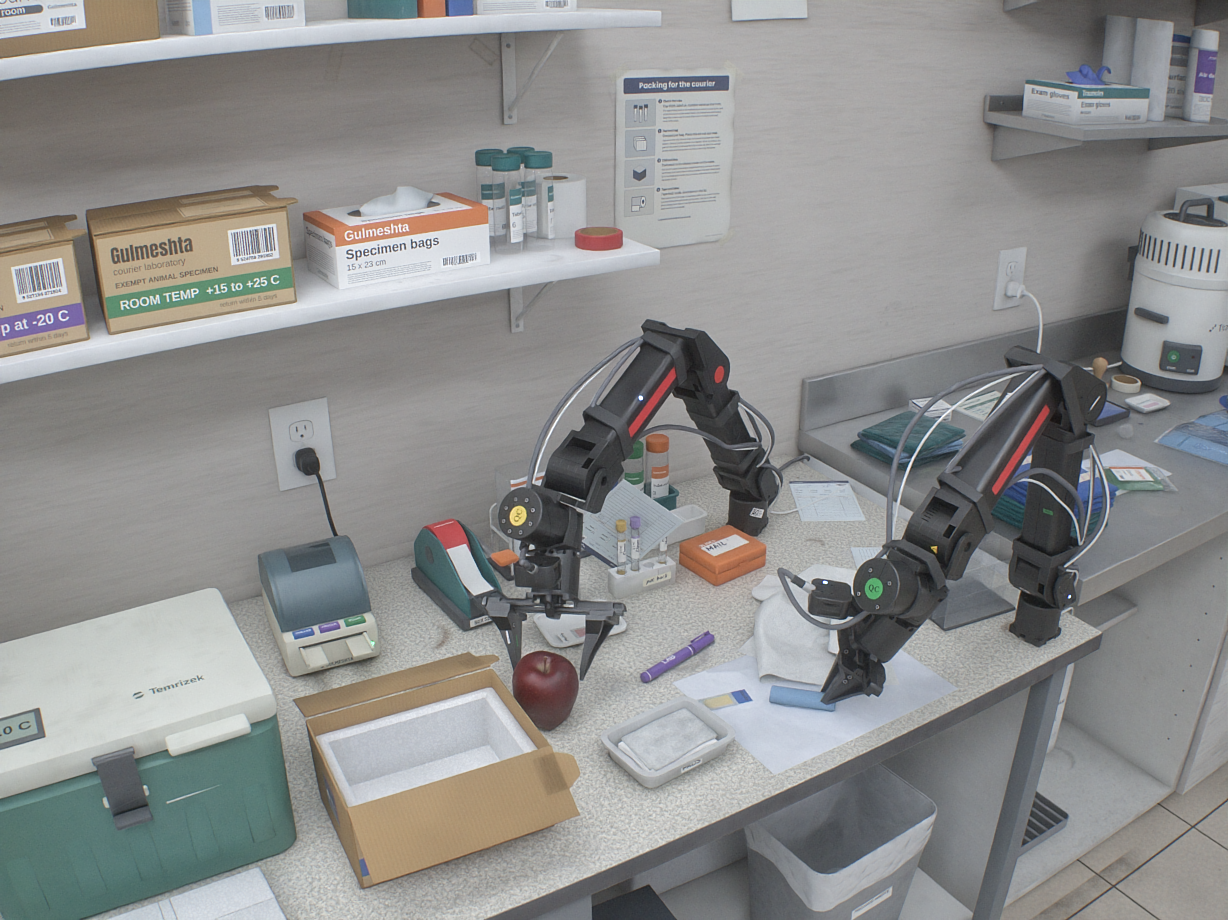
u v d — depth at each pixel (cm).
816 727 128.7
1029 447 122.7
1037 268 221.8
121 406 135.9
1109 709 229.3
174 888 103.3
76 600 141.6
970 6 186.2
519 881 106.3
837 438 197.4
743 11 162.1
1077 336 235.3
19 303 106.1
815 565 158.1
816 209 184.7
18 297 105.8
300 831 112.0
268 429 148.2
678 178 167.8
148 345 112.7
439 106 143.9
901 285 202.1
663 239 170.5
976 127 197.8
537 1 126.2
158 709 97.4
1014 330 224.9
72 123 120.1
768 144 174.5
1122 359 229.8
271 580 136.1
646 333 142.2
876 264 196.7
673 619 150.8
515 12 125.5
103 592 143.3
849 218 189.3
